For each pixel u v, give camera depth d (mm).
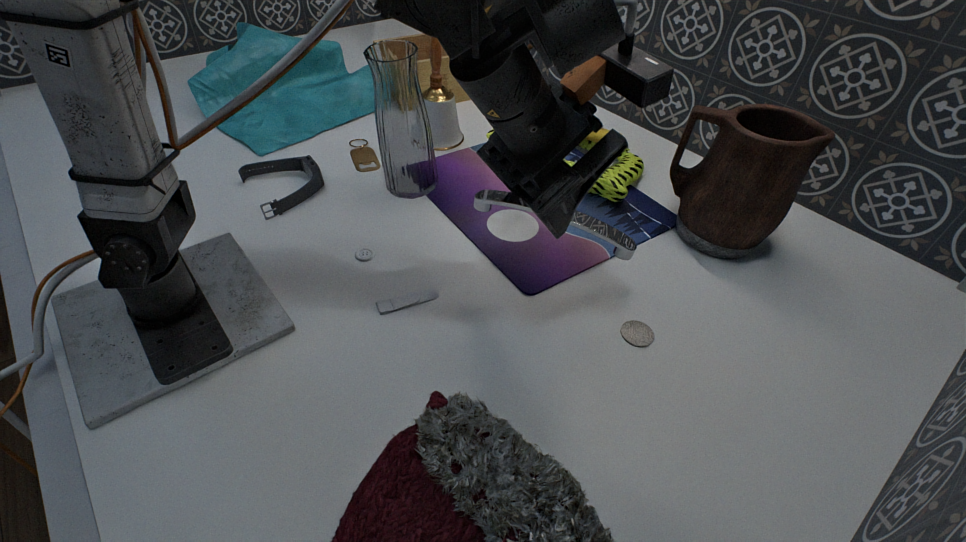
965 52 569
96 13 326
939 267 671
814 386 525
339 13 420
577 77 426
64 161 760
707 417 491
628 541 403
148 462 430
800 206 775
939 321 606
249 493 415
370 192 742
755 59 743
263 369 505
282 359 515
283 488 420
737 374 532
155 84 972
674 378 523
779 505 431
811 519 424
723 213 615
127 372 480
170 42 1051
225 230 661
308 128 864
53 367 497
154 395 471
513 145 424
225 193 722
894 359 558
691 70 826
